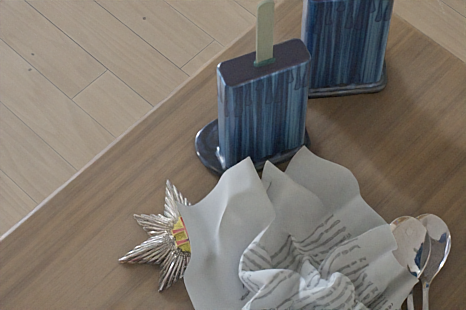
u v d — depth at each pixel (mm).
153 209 708
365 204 675
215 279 672
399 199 711
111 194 714
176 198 707
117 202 711
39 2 1752
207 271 677
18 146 1611
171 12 1739
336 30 699
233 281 668
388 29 706
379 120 742
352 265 672
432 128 739
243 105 659
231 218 676
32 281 682
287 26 785
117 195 714
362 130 738
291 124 699
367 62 731
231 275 668
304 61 649
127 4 1748
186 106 750
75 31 1721
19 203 1561
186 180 719
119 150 732
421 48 774
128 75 1676
